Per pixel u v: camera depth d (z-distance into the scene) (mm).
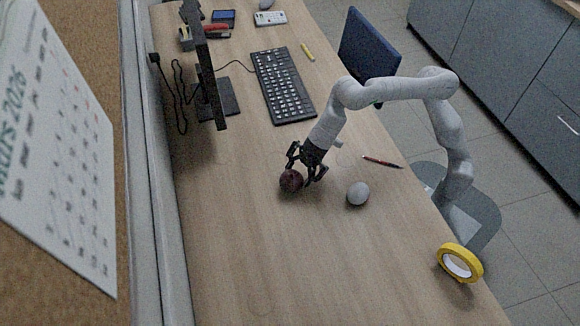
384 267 984
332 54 1553
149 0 1992
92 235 412
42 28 425
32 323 270
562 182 1868
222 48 1603
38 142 346
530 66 1875
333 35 2884
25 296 270
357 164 1196
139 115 915
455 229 1508
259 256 1013
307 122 1317
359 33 1525
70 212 373
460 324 891
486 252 1763
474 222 1525
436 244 1019
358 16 1508
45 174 343
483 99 2257
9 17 354
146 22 1585
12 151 299
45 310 290
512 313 1592
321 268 987
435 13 2487
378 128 1289
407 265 985
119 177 575
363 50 1525
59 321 306
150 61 1285
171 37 1665
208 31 1633
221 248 1031
